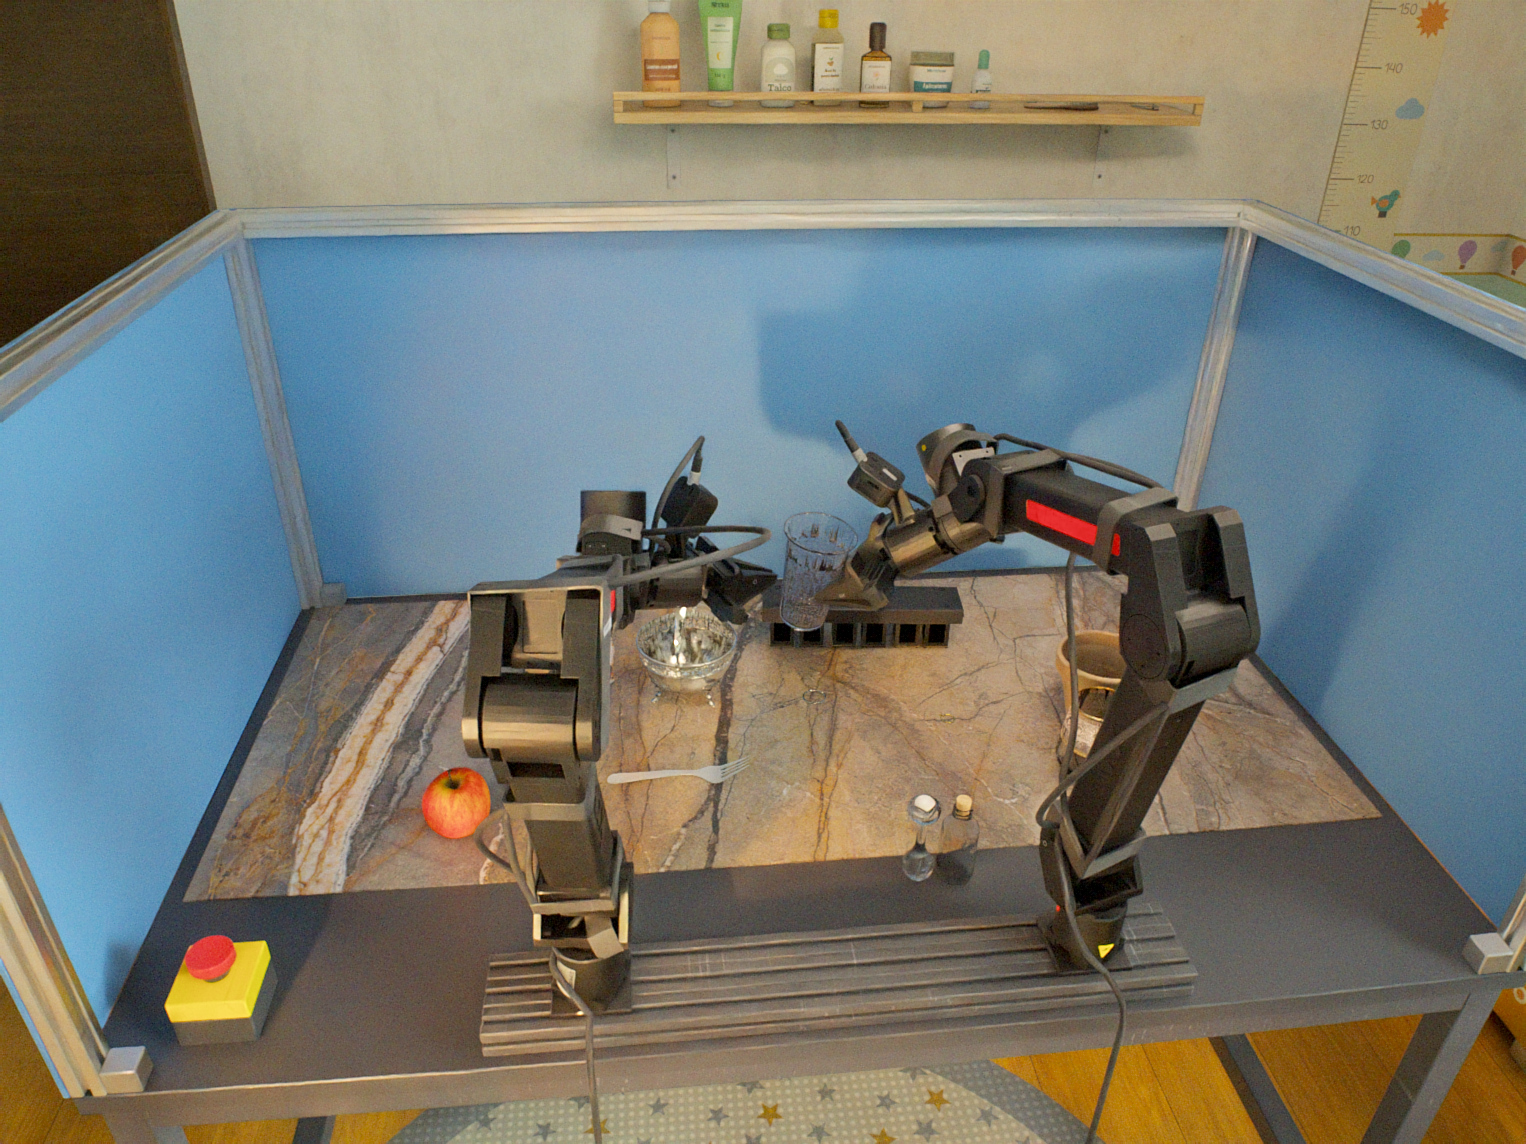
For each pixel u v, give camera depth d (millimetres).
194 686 1201
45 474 915
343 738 1326
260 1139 1631
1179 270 1507
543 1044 948
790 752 1315
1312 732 1363
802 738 1338
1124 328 1541
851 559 1081
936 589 1506
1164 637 777
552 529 1600
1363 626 1281
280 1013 983
